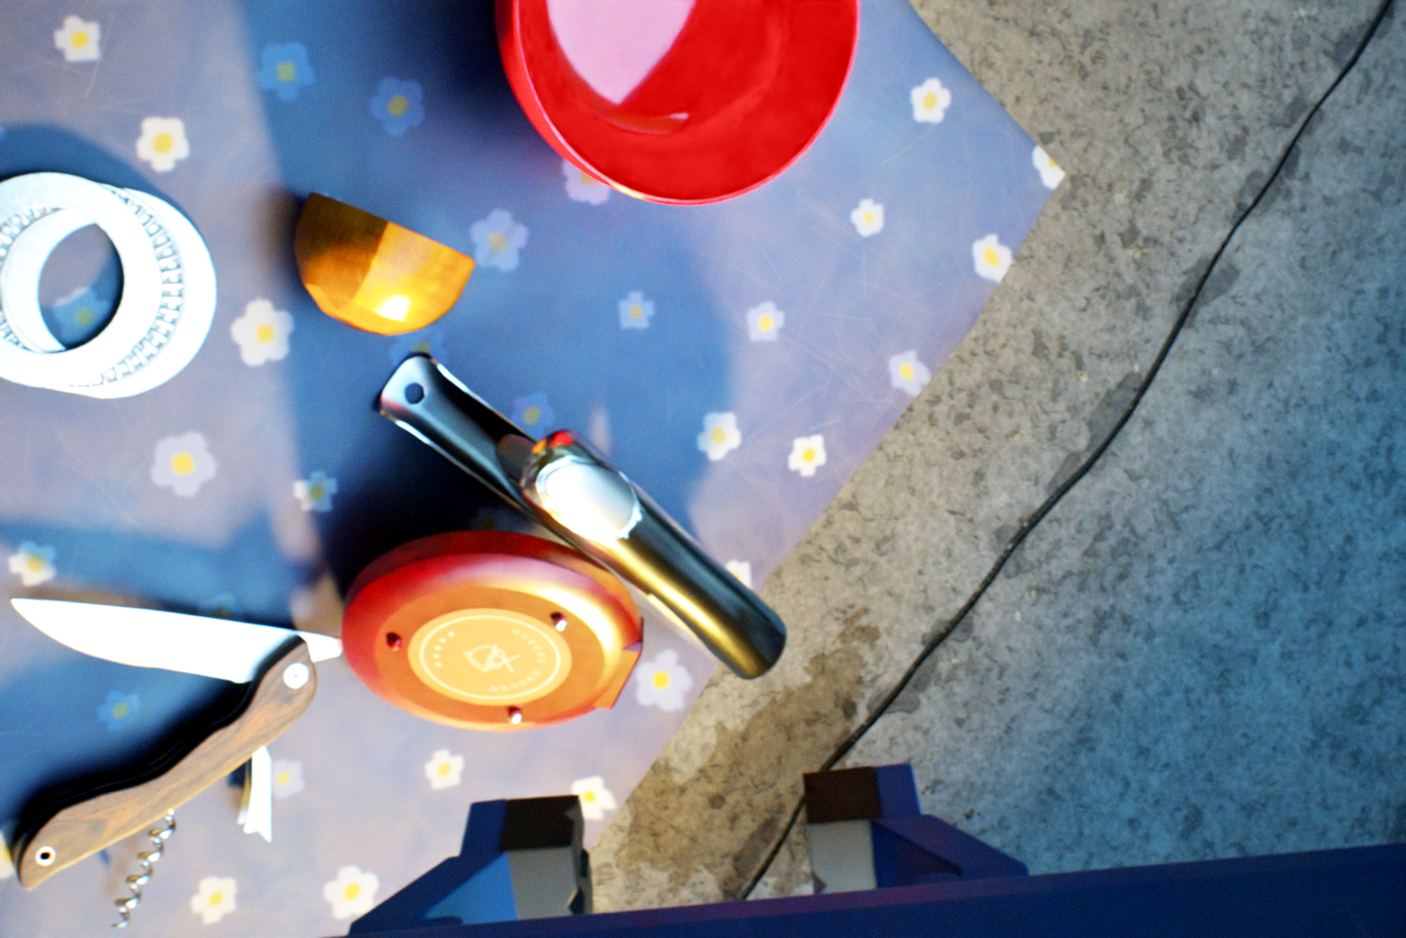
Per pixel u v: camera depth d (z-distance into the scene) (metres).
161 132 0.668
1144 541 1.850
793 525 0.796
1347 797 2.013
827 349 0.789
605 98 0.709
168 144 0.670
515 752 0.762
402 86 0.700
